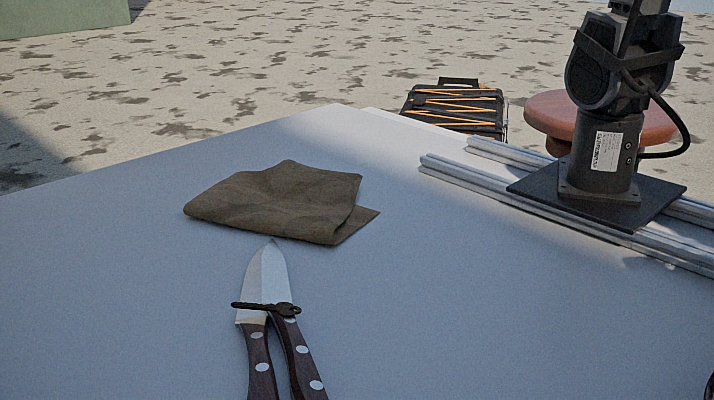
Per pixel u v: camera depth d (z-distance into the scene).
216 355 0.439
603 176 0.603
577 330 0.464
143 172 0.745
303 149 0.815
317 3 7.780
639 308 0.489
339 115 0.949
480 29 6.076
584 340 0.453
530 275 0.534
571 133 1.428
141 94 3.965
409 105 2.290
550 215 0.626
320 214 0.616
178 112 3.611
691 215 0.619
